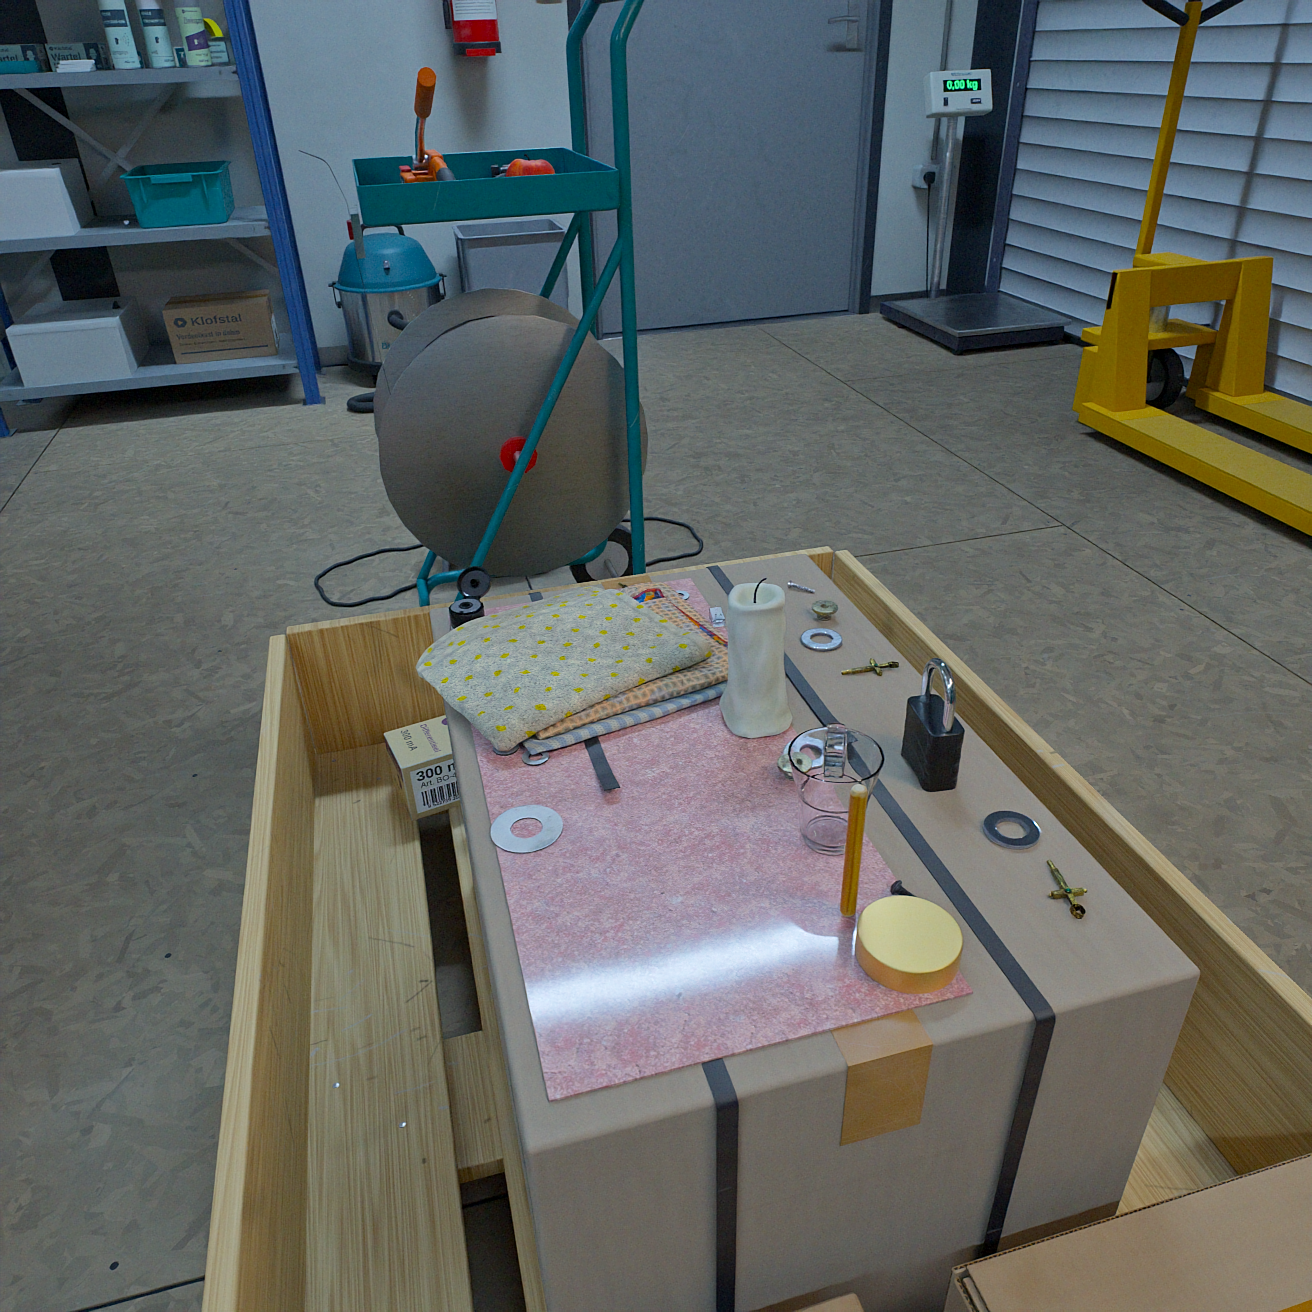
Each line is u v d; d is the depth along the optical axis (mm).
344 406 3279
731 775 763
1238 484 2334
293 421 3162
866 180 3888
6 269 3298
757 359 3612
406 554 2307
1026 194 3790
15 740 1721
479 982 1063
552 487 1669
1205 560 2163
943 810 725
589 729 802
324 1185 878
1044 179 3680
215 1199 667
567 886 668
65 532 2472
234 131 3278
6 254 3278
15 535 2465
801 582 1034
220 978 1264
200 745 1692
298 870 1104
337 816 1300
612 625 900
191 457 2906
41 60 2933
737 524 2395
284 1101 841
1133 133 3230
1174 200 3113
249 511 2551
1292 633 1896
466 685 847
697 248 3903
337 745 1415
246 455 2907
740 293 4033
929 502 2473
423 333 1695
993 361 3502
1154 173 2761
